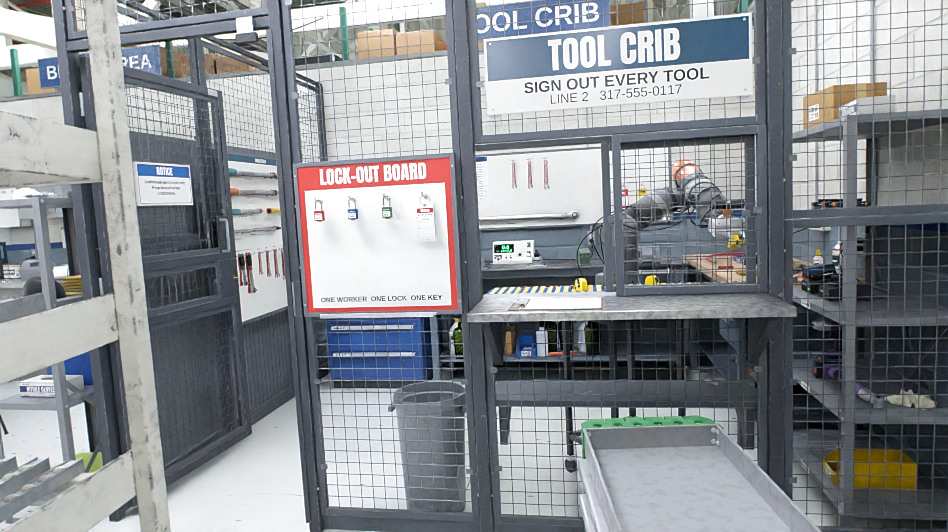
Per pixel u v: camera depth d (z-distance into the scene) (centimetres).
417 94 507.3
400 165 236.4
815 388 261.8
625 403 236.8
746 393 237.5
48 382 281.9
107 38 111.8
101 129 113.4
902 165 268.6
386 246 240.7
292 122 246.4
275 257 427.7
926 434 255.9
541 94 225.8
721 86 214.3
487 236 508.8
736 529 116.1
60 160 105.7
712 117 467.5
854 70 312.7
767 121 213.8
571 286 258.9
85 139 111.3
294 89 245.0
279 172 247.6
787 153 214.2
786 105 212.6
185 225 324.7
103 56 111.8
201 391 333.3
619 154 223.8
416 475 264.3
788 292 218.8
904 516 220.4
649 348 472.4
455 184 232.9
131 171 116.9
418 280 239.8
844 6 321.3
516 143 232.7
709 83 214.9
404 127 512.6
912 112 213.7
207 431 374.2
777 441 223.5
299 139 247.9
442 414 260.2
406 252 239.5
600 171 484.5
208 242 352.1
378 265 242.1
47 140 103.2
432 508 264.7
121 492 116.9
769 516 120.1
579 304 213.8
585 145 487.3
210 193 345.6
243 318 385.3
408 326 457.2
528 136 230.0
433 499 264.0
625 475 141.6
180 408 349.6
